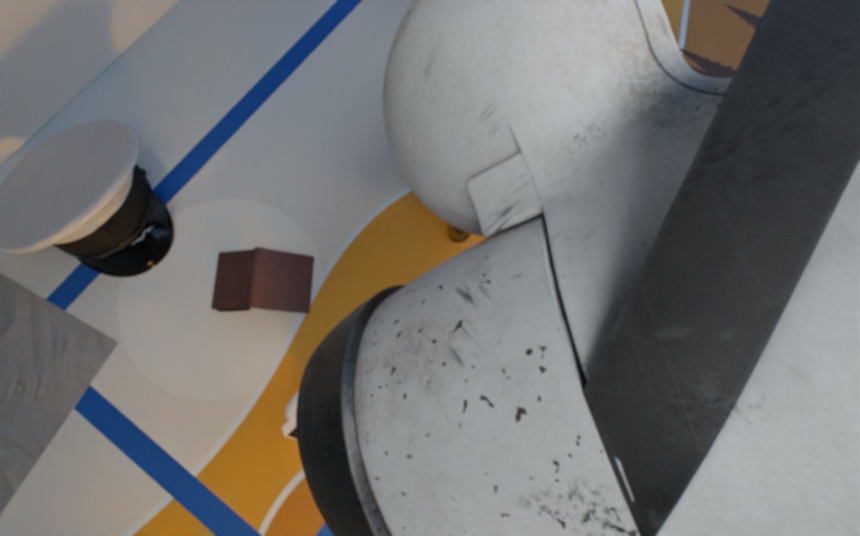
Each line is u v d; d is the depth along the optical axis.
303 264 0.626
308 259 0.631
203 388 0.597
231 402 0.593
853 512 0.059
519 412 0.079
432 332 0.099
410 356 0.101
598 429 0.072
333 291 0.630
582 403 0.073
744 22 0.744
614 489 0.071
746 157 0.065
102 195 0.526
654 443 0.067
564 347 0.076
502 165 0.110
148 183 0.629
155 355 0.607
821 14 0.064
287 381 0.599
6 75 0.611
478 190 0.116
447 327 0.096
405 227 0.653
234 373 0.602
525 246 0.096
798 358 0.060
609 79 0.099
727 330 0.063
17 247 0.524
